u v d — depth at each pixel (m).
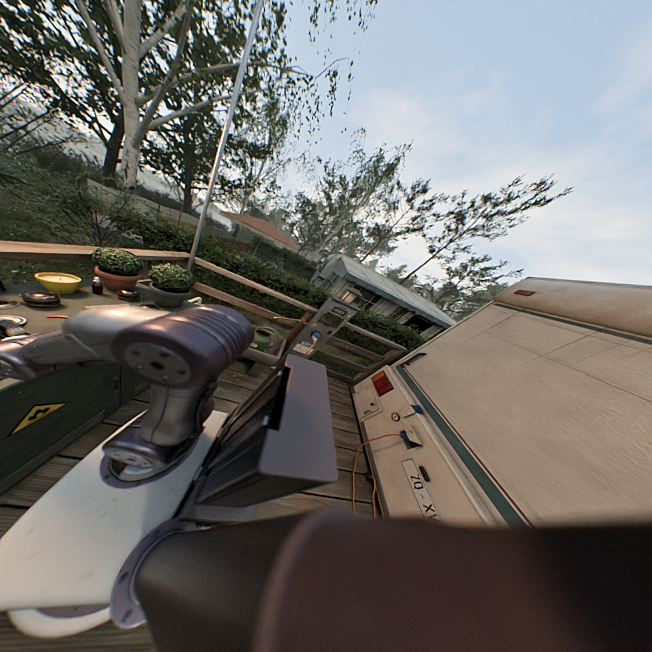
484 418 0.888
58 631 0.349
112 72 3.023
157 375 0.132
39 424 0.477
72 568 0.198
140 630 0.462
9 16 3.483
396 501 0.938
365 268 5.962
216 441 0.369
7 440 0.423
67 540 0.211
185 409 0.194
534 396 0.791
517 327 1.004
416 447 1.014
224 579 0.063
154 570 0.144
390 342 1.584
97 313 0.139
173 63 2.666
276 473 0.134
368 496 1.009
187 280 0.716
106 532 0.226
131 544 0.227
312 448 0.164
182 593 0.082
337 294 4.140
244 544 0.072
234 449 0.219
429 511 0.806
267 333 1.358
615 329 0.716
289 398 0.205
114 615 0.185
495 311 1.162
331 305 1.212
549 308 0.904
